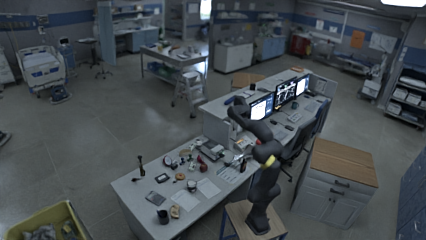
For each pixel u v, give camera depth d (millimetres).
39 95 4509
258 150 1323
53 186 2491
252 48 6807
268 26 7647
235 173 2062
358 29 7387
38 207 2190
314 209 2327
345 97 5754
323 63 8735
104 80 5638
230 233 2246
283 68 7471
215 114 2274
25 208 2155
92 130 3665
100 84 5399
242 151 2154
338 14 7706
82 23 6399
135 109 4406
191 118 4225
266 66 7487
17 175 2552
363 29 7255
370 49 7333
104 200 2449
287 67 7625
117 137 3565
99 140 3447
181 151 2241
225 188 1894
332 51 8195
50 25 5669
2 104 4190
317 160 2206
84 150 3190
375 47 7170
